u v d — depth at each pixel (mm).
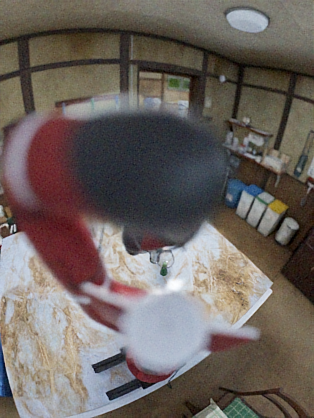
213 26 835
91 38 981
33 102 1109
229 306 753
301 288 1557
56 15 532
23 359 468
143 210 92
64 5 442
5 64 730
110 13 676
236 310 734
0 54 638
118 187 87
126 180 84
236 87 2177
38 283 791
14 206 140
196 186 85
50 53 900
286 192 2200
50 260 213
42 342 557
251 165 2614
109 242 1061
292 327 1297
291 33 521
